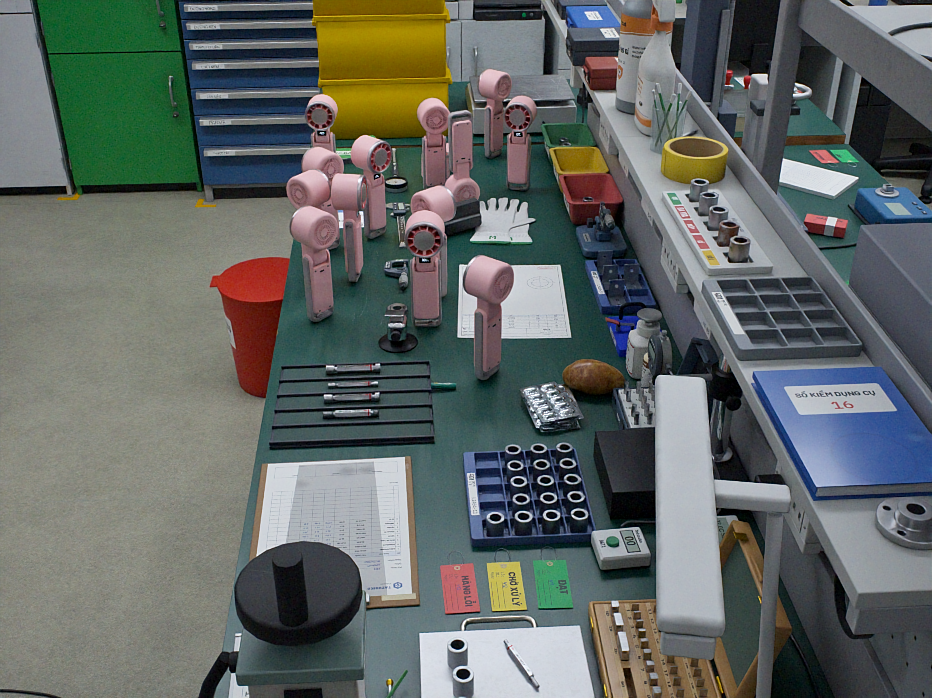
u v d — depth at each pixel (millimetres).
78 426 3111
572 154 2645
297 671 664
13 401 3223
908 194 2453
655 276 2093
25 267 3985
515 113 2444
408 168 2687
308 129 4349
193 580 2566
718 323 1214
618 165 2415
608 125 1809
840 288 1221
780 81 1518
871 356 1146
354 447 1684
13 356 3444
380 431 1711
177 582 2560
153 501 2819
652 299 2065
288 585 620
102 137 4424
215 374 3350
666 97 1699
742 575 1280
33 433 3082
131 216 4377
